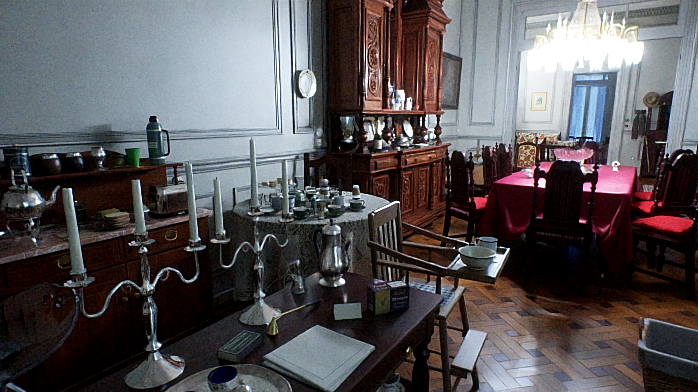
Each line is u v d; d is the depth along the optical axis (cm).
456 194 412.0
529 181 389.0
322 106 406.8
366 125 462.0
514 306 300.0
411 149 443.2
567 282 343.5
